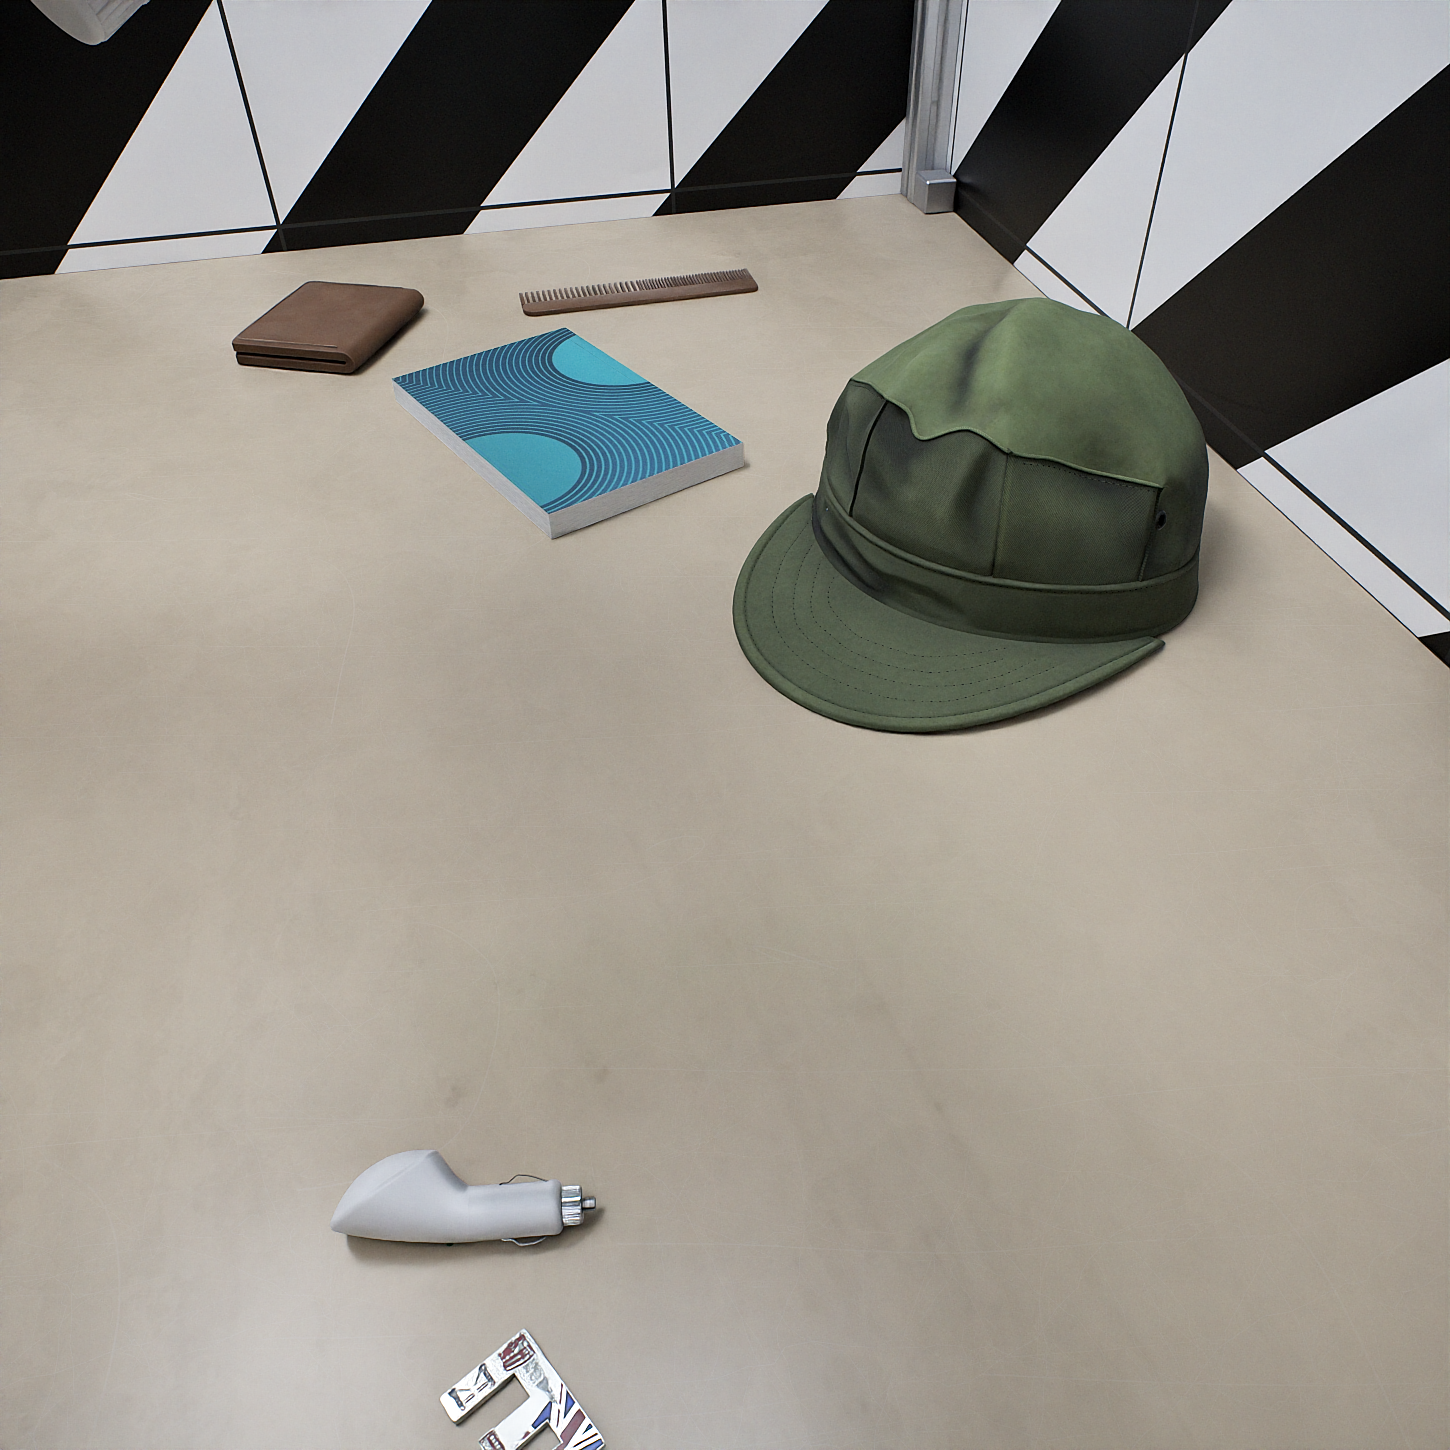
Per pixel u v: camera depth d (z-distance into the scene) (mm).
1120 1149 357
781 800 471
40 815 473
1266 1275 328
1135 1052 382
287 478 673
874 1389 308
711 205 997
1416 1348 313
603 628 560
